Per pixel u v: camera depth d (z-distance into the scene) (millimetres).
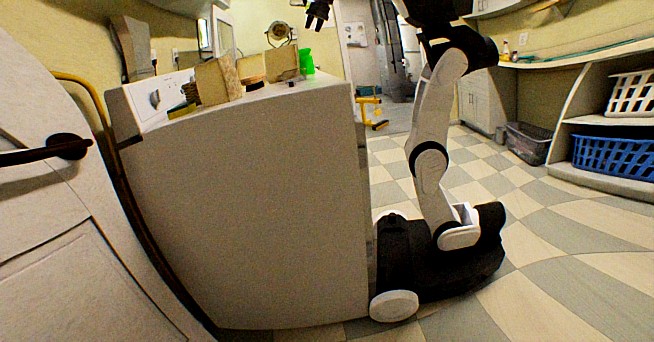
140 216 753
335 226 708
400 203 1681
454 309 813
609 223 1008
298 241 715
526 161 1705
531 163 1635
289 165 627
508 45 2013
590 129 1293
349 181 660
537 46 1726
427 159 764
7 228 308
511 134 1899
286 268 752
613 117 1160
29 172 331
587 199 1169
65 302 346
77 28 541
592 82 1183
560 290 753
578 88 1189
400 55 4457
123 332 417
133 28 661
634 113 1110
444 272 868
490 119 2196
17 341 312
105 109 593
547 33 1649
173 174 602
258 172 625
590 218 1042
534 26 1722
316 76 847
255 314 843
